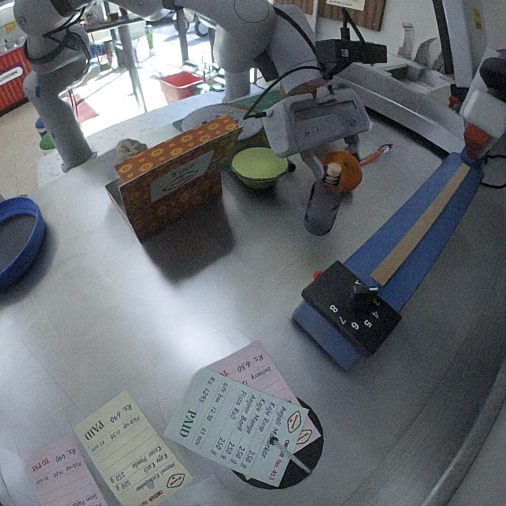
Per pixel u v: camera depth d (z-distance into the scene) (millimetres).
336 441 204
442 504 96
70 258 330
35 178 1864
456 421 145
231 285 307
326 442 205
